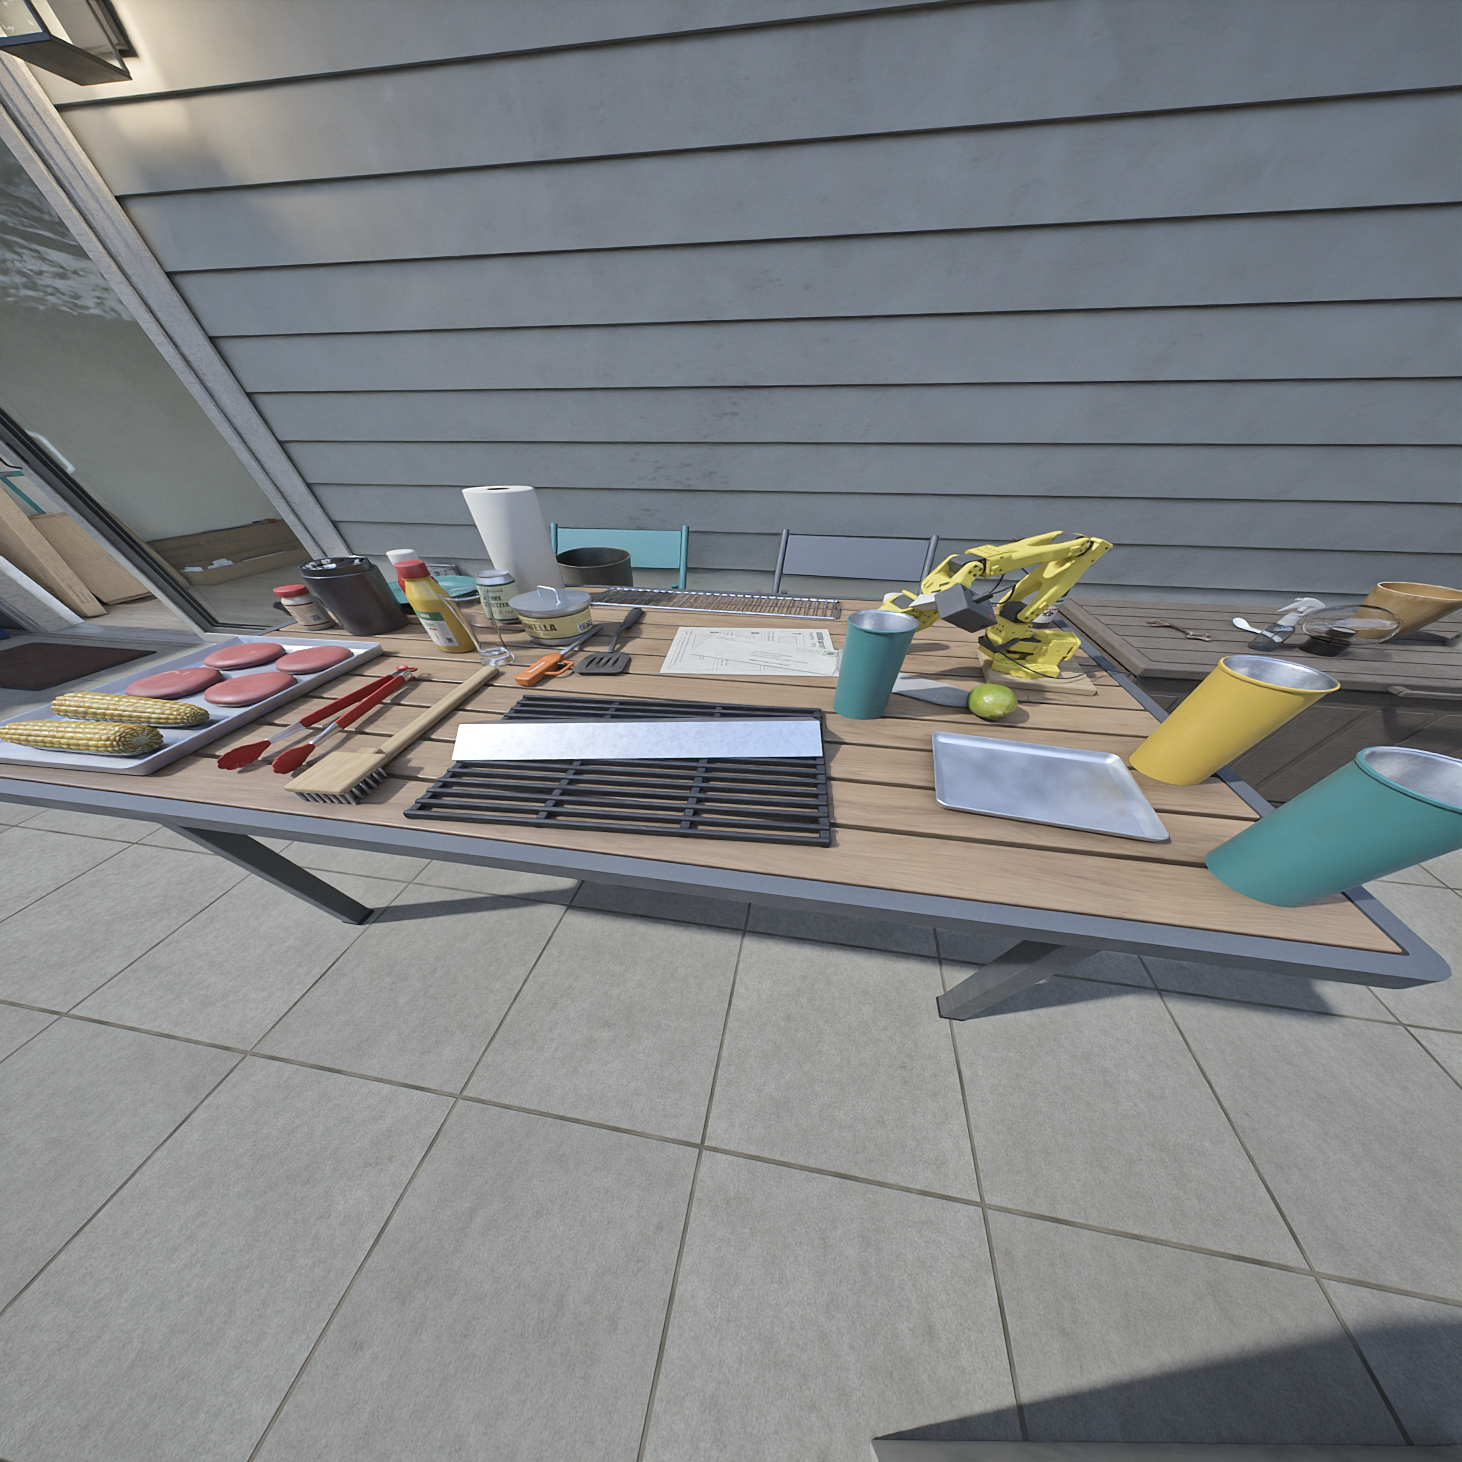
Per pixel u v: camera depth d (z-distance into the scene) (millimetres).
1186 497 1235
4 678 1994
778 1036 830
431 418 1378
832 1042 822
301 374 1339
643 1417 511
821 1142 707
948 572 602
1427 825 283
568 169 970
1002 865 409
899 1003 877
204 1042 823
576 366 1224
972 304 1024
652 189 972
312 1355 546
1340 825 315
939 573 596
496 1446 497
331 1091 762
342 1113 738
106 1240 623
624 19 822
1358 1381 530
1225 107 803
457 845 429
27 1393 524
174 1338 556
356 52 893
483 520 845
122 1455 493
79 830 1256
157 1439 500
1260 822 371
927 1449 483
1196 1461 468
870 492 1344
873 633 506
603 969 933
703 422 1277
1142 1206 649
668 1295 583
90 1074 783
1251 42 753
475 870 1141
